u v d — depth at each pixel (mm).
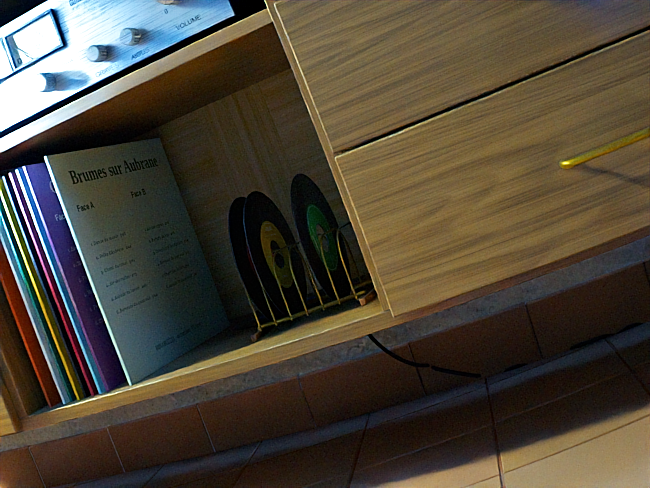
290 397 1551
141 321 1272
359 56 978
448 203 953
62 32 1183
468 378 1408
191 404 1648
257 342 1168
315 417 1533
